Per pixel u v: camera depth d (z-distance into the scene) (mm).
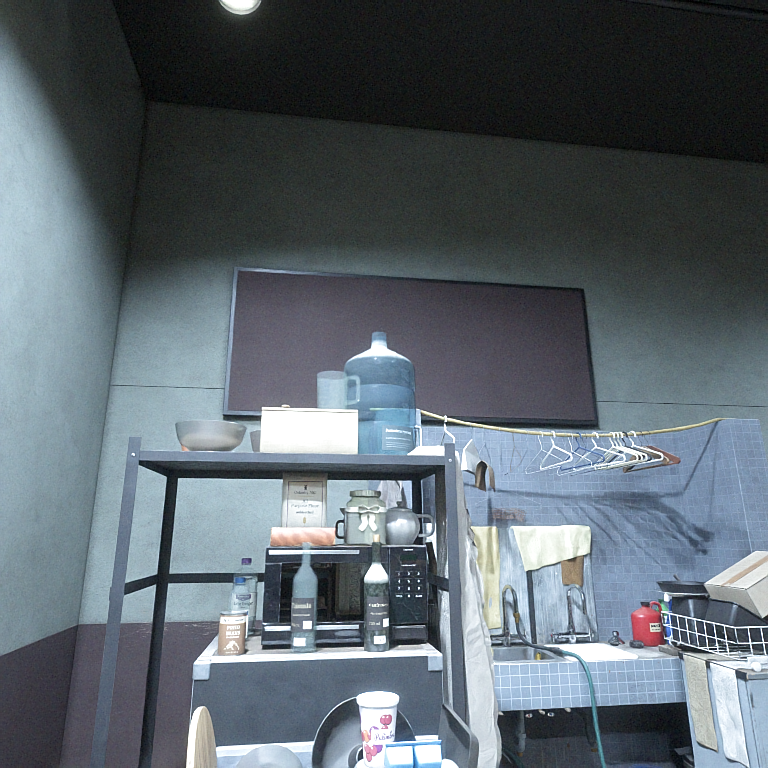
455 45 3521
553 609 3032
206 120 3990
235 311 3587
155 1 3226
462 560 1697
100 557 3146
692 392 3974
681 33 3440
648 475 3348
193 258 3699
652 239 4278
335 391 3542
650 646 2897
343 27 3394
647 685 2575
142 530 3214
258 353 3536
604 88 3864
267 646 1638
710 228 4387
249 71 3716
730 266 4317
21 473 2368
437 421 3625
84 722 2916
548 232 4158
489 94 3915
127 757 2903
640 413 3871
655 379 3959
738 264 4333
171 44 3510
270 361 3533
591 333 3983
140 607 3108
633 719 2966
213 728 1392
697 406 3950
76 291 2864
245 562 1869
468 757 1168
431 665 1500
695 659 2491
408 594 1675
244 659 1460
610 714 2956
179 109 3982
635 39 3481
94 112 3016
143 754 1865
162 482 3299
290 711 1426
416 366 3667
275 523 3330
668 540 3258
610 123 4194
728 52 3577
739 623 2332
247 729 1402
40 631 2595
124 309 3541
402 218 4009
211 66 3675
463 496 1768
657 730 2968
